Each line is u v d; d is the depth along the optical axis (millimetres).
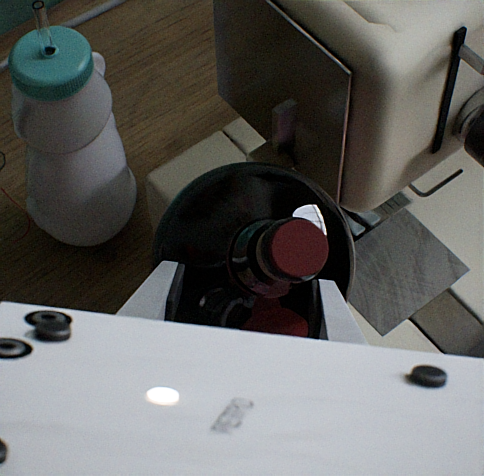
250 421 153
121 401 154
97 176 574
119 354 171
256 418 154
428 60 372
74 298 614
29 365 162
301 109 409
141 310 256
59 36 522
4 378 157
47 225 606
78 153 558
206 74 704
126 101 693
